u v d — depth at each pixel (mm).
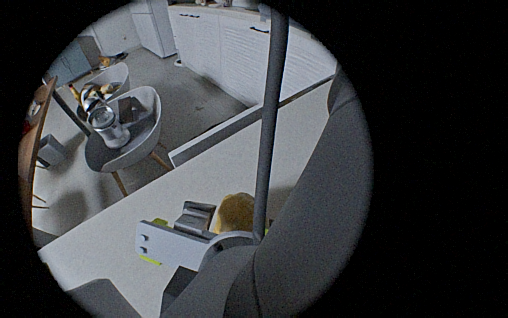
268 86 51
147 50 3011
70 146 1702
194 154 417
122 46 3000
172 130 1558
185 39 1782
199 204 145
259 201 67
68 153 1641
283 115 322
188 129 1532
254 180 254
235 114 1548
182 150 382
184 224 118
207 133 400
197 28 1464
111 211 262
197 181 269
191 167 286
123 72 1186
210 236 115
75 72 2573
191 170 283
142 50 3071
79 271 214
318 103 329
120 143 797
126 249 225
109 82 1300
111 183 1324
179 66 2319
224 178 264
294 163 259
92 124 713
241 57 1218
